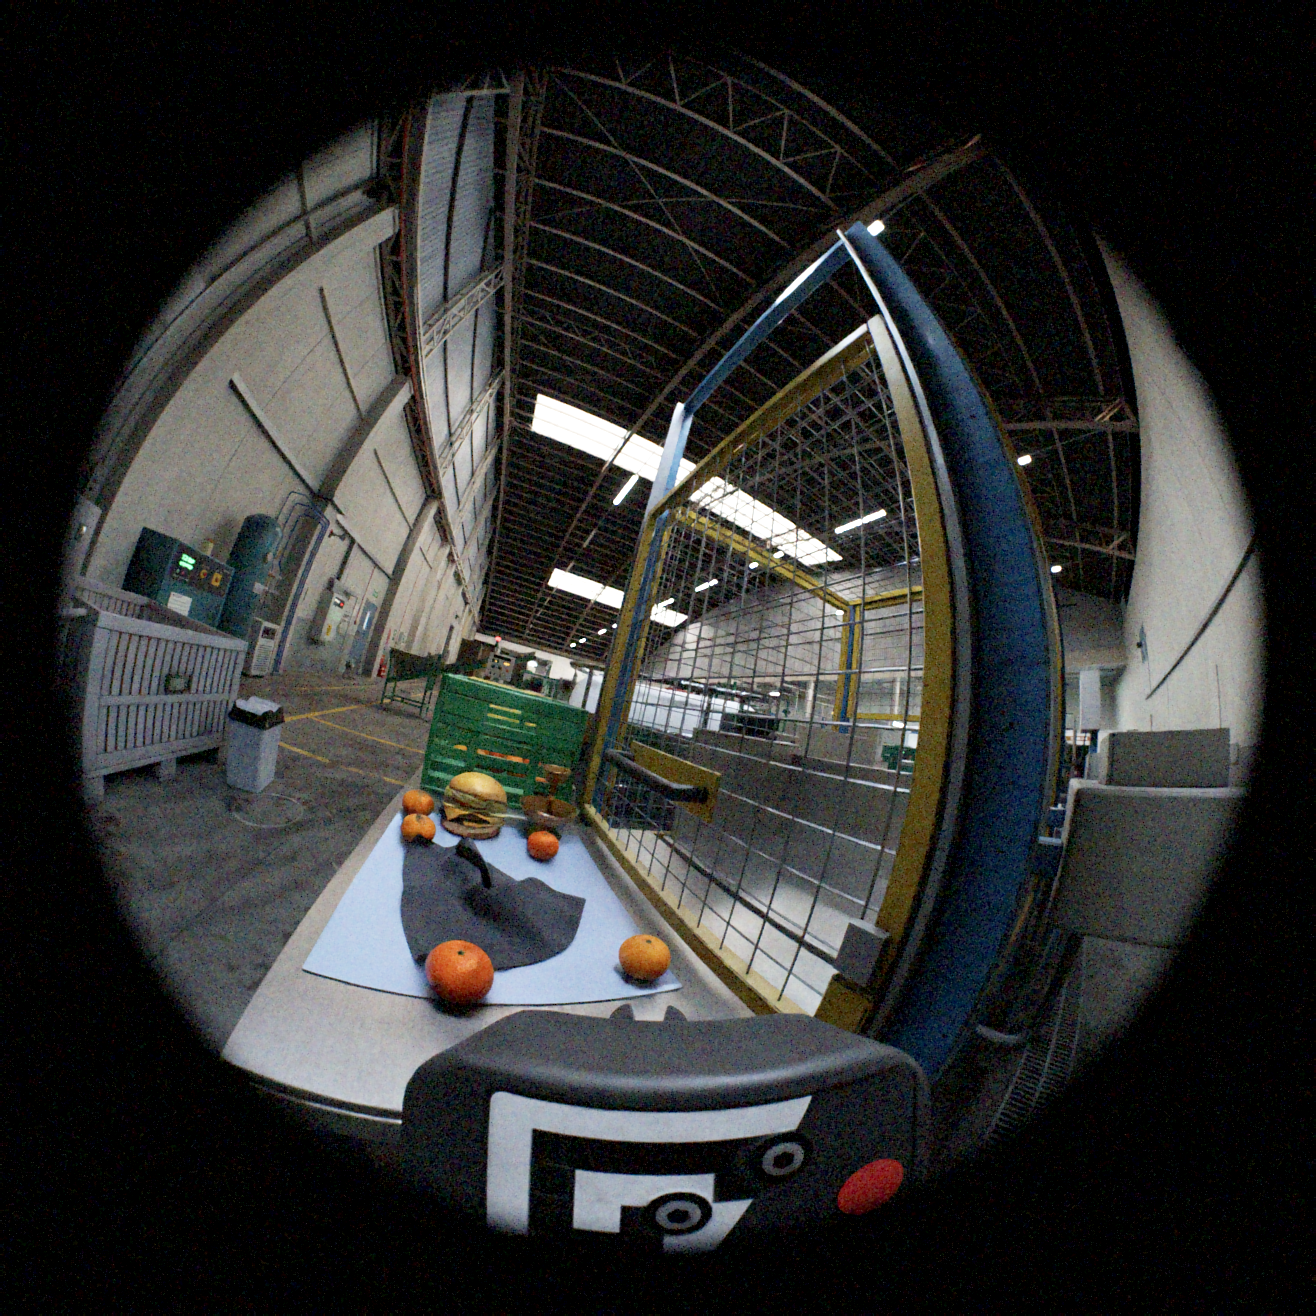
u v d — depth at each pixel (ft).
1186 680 5.228
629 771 1.439
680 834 2.502
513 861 1.471
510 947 0.836
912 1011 0.378
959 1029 0.276
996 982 0.752
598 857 1.817
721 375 2.829
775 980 0.879
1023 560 0.498
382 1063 0.259
